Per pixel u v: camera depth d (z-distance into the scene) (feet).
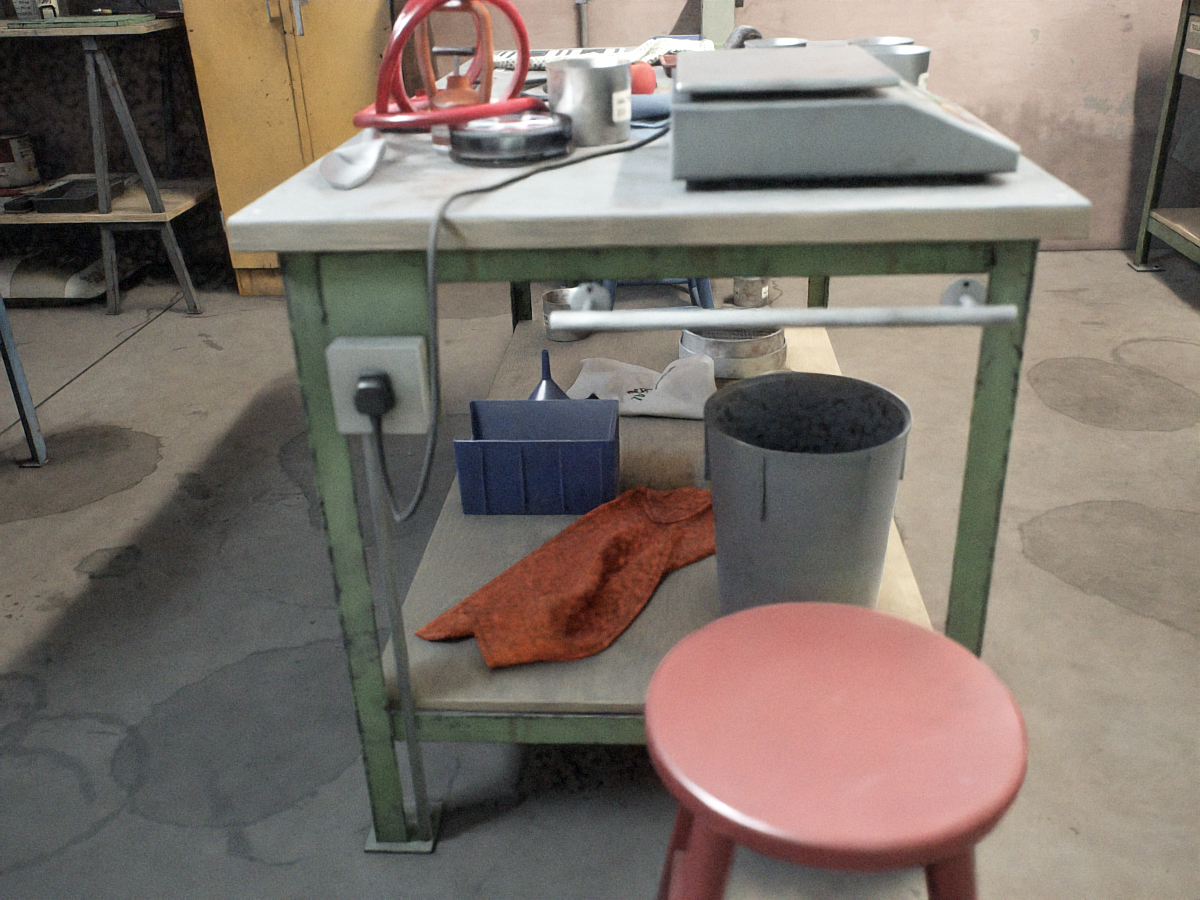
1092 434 7.522
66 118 11.599
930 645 3.002
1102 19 10.565
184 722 5.085
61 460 7.706
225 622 5.814
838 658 2.974
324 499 3.668
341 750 4.872
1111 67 10.747
